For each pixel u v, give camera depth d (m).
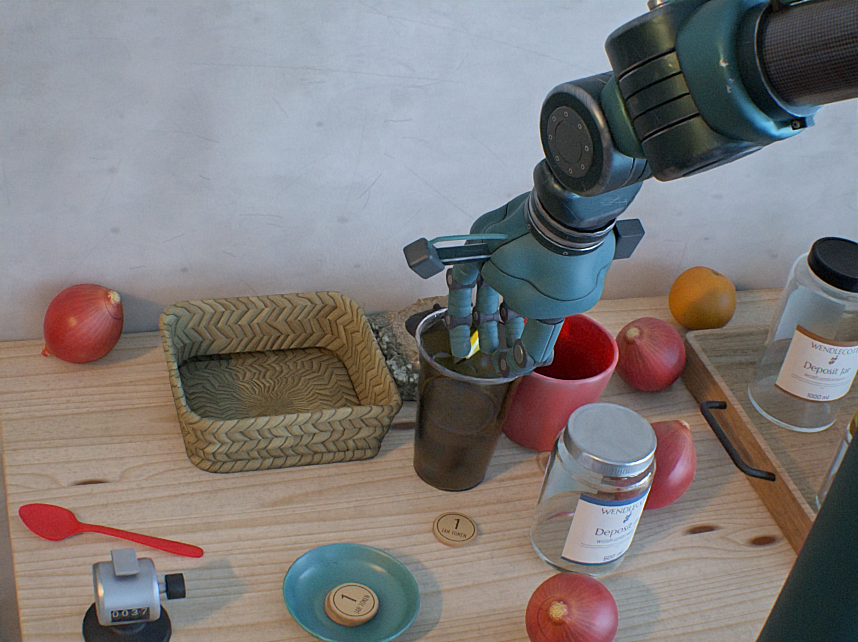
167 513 1.054
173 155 1.136
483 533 1.090
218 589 0.998
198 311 1.172
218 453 1.075
